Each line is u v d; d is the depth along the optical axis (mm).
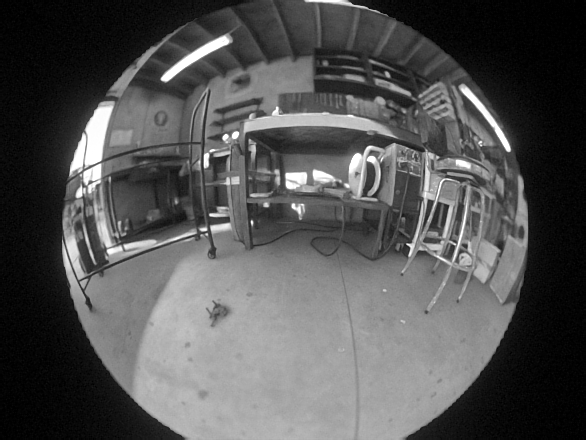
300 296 619
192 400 105
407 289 584
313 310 538
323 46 709
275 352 353
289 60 1024
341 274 774
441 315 345
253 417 120
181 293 535
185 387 138
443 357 155
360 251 1001
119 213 841
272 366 301
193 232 1359
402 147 644
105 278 321
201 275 702
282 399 193
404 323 395
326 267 846
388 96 961
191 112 1469
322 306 557
